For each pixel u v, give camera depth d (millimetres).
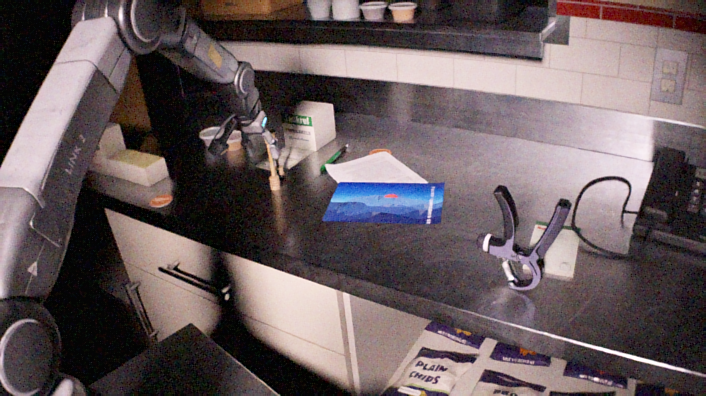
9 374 341
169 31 583
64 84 445
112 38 478
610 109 1046
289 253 866
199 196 1067
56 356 399
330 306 883
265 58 1515
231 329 1107
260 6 1359
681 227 778
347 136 1271
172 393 762
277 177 1053
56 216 413
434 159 1125
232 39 1546
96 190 1140
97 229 1705
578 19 1019
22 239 375
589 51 1039
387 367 1094
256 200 1032
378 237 886
